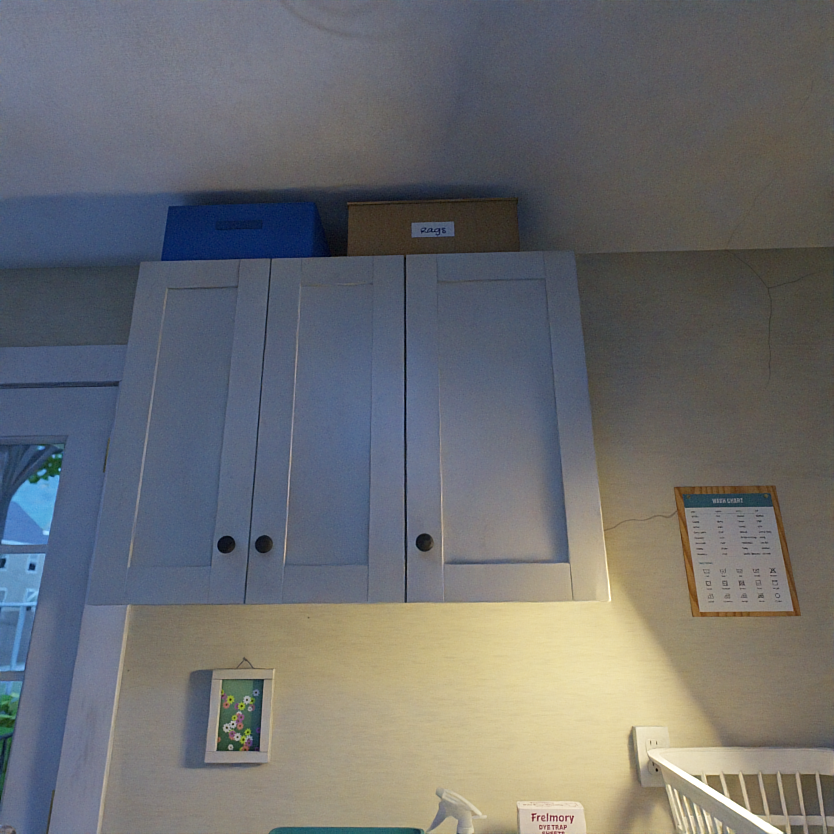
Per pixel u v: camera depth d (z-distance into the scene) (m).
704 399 1.527
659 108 1.184
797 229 1.573
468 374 1.236
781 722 1.294
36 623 1.417
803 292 1.610
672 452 1.488
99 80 1.112
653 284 1.635
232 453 1.194
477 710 1.324
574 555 1.108
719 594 1.374
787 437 1.489
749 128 1.236
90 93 1.140
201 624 1.402
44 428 1.570
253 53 1.060
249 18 0.996
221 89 1.133
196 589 1.114
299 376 1.249
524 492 1.156
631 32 1.026
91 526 1.484
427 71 1.098
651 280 1.639
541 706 1.322
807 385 1.529
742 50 1.061
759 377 1.540
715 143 1.275
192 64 1.080
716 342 1.575
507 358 1.244
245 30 1.017
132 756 1.321
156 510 1.171
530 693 1.330
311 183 1.388
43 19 0.995
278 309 1.291
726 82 1.126
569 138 1.259
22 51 1.053
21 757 1.328
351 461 1.188
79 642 1.383
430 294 1.288
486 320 1.273
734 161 1.328
